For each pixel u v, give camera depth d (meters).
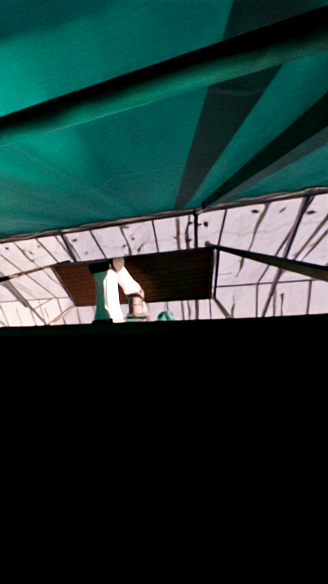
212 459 0.074
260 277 2.224
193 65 0.154
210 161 0.450
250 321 0.171
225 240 1.746
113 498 0.067
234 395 0.100
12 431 0.097
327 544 0.051
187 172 0.542
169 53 0.189
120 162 0.436
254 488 0.064
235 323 0.171
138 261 1.062
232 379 0.111
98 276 0.435
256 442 0.078
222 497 0.063
